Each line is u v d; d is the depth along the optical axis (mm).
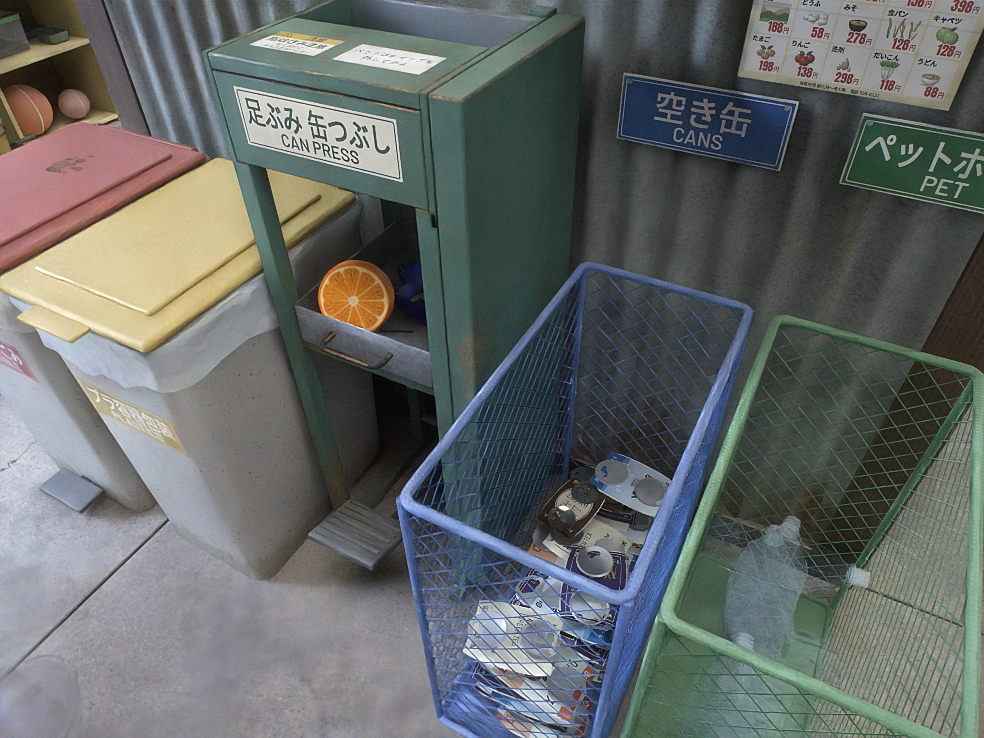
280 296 882
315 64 649
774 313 917
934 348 828
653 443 1188
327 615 1142
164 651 1099
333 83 630
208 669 1076
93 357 866
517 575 1176
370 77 621
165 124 1293
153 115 1280
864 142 724
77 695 1046
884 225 787
